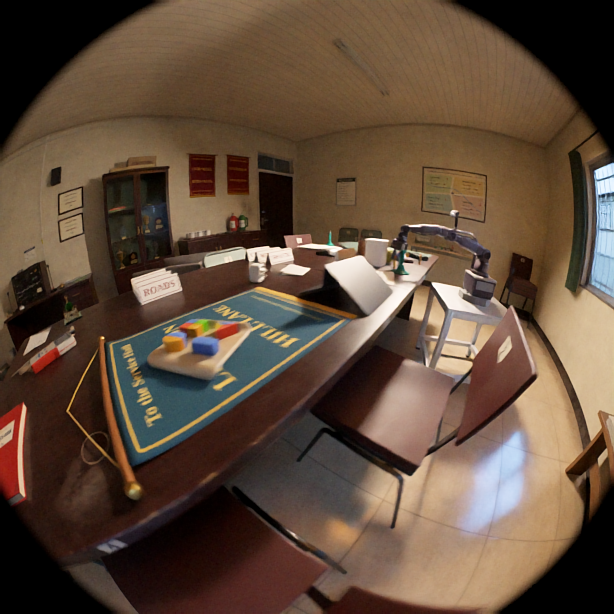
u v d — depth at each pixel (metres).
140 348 0.407
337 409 0.598
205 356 0.363
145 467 0.174
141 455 0.181
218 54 0.800
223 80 1.308
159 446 0.204
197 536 0.243
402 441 0.476
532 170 1.342
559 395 0.833
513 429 0.788
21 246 0.754
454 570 0.247
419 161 2.618
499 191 1.954
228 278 0.929
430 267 1.268
